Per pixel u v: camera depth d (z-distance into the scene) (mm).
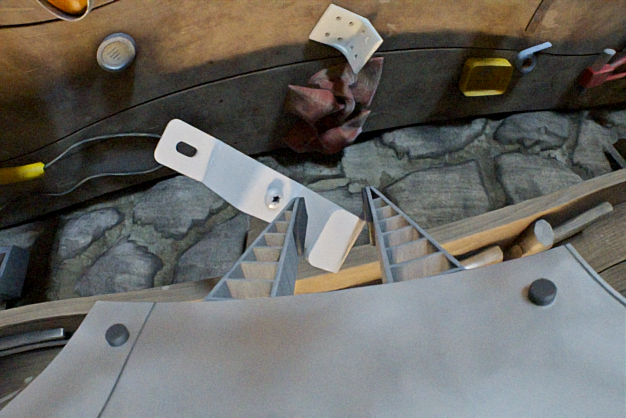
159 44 366
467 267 380
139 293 318
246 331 55
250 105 509
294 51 440
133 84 405
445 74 532
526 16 416
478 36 459
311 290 361
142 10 310
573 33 455
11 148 400
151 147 525
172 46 377
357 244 544
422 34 449
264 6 366
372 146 653
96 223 566
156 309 63
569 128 665
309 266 330
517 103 632
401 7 401
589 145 621
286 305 60
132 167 551
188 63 410
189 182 601
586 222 400
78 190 550
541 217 364
